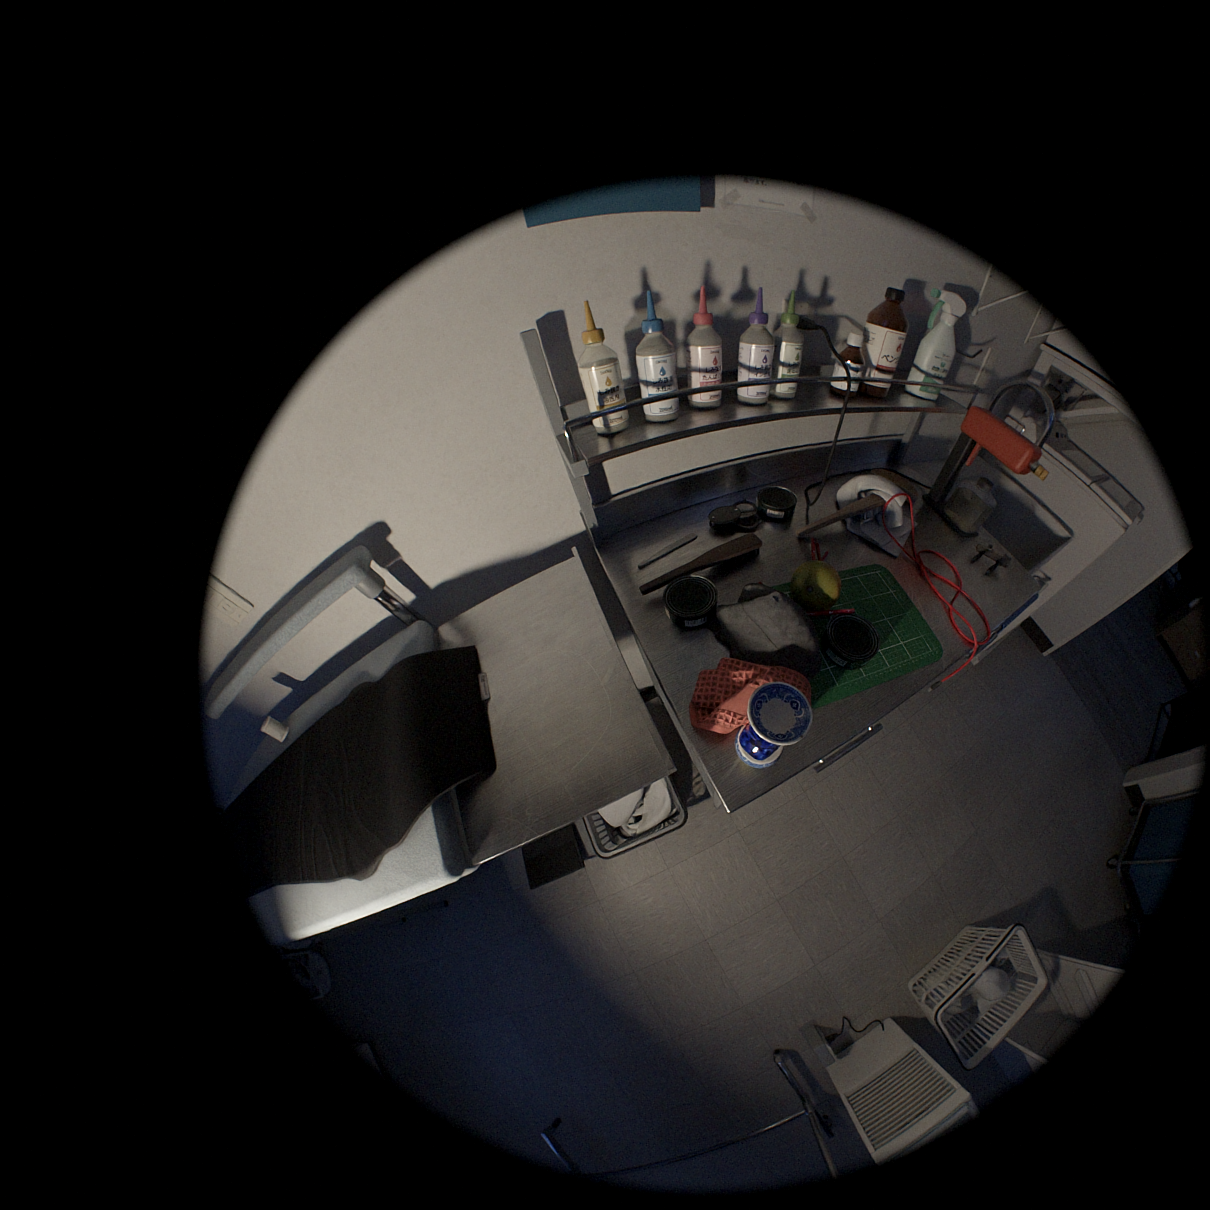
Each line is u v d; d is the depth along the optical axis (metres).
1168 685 1.303
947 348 0.350
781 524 0.578
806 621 0.395
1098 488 0.566
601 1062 0.748
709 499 0.612
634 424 0.351
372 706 0.351
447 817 0.308
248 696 0.312
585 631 0.435
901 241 0.221
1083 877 0.896
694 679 0.441
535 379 0.276
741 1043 0.792
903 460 0.778
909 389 0.454
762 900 1.030
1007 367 0.521
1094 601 1.026
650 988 0.893
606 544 0.563
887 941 0.929
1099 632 1.521
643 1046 0.788
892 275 0.284
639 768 0.354
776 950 0.948
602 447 0.323
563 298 0.226
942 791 1.161
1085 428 0.686
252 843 0.234
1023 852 1.006
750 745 0.334
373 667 0.383
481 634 0.441
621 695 0.393
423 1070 0.609
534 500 0.456
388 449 0.260
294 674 0.374
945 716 1.303
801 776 1.221
